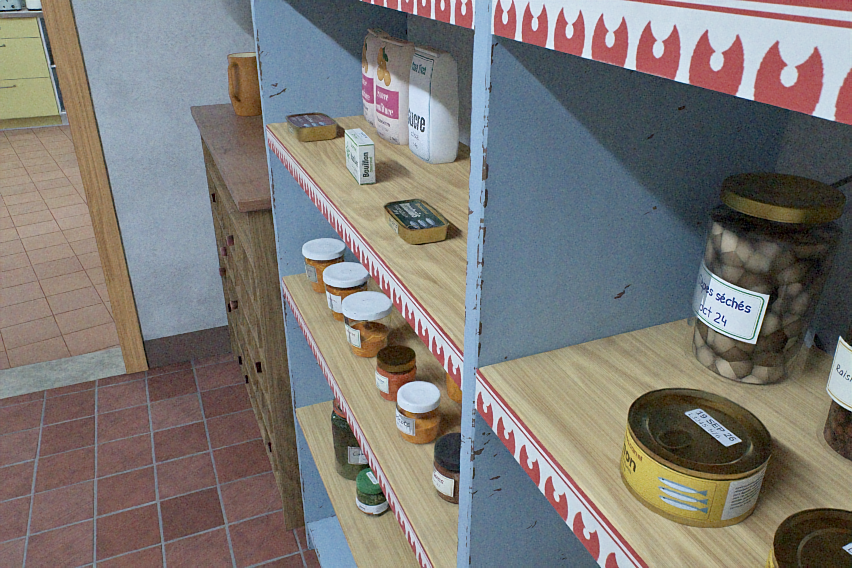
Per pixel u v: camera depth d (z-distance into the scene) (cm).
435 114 103.1
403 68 110.6
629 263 58.5
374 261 78.8
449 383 104.4
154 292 244.8
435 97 102.1
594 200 54.1
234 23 218.2
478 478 62.4
